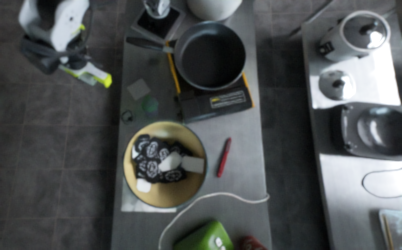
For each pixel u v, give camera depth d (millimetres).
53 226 1503
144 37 906
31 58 408
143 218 770
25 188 1550
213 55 767
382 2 1832
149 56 890
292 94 1687
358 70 1513
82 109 1660
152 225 765
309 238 1495
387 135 1376
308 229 1505
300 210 1527
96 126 1635
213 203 780
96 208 1524
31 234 1494
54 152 1597
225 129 832
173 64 796
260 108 1665
